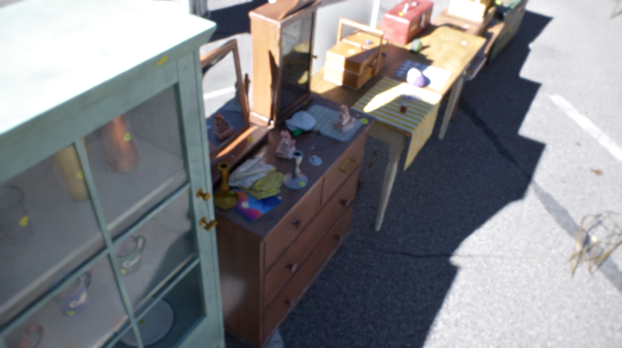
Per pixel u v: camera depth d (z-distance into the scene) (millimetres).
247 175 1662
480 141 3450
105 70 855
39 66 849
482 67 4185
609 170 3308
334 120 2041
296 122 1972
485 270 2575
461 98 3871
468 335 2275
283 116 2003
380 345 2203
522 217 2899
